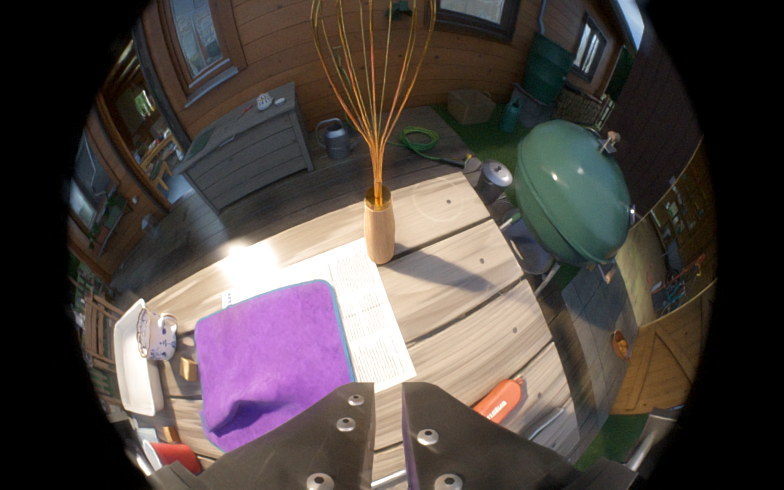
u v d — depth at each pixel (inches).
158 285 37.60
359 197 53.22
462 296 8.96
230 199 49.48
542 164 15.14
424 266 9.60
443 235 10.45
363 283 9.17
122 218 29.47
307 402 6.50
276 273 9.22
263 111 38.36
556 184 13.95
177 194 56.90
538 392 6.63
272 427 5.79
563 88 66.30
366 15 39.17
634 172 29.39
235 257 9.51
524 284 9.18
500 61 64.29
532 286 42.75
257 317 8.06
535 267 27.45
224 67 32.14
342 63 50.99
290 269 9.34
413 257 9.80
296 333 7.91
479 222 11.14
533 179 16.51
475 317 8.52
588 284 42.34
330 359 7.53
